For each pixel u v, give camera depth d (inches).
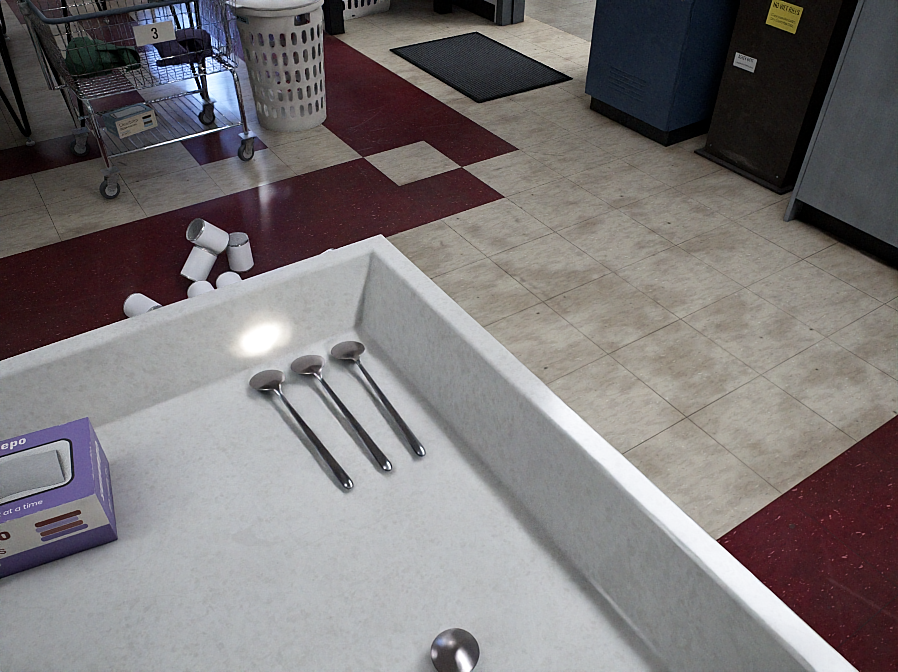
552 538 27.55
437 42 167.16
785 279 96.16
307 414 32.49
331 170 119.30
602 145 126.85
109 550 27.09
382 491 29.24
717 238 103.84
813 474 71.00
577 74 152.83
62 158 122.22
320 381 33.52
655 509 24.80
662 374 81.91
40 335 86.72
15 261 98.68
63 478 26.12
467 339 31.69
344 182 116.17
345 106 139.45
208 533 27.68
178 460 30.43
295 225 106.09
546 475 28.00
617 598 25.40
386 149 125.31
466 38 169.39
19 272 96.69
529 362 83.38
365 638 24.52
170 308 33.25
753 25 108.48
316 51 124.64
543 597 25.70
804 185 102.82
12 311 90.25
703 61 119.07
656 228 105.85
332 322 36.48
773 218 108.14
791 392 79.77
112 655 24.03
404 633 24.66
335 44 166.68
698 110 125.30
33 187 114.51
